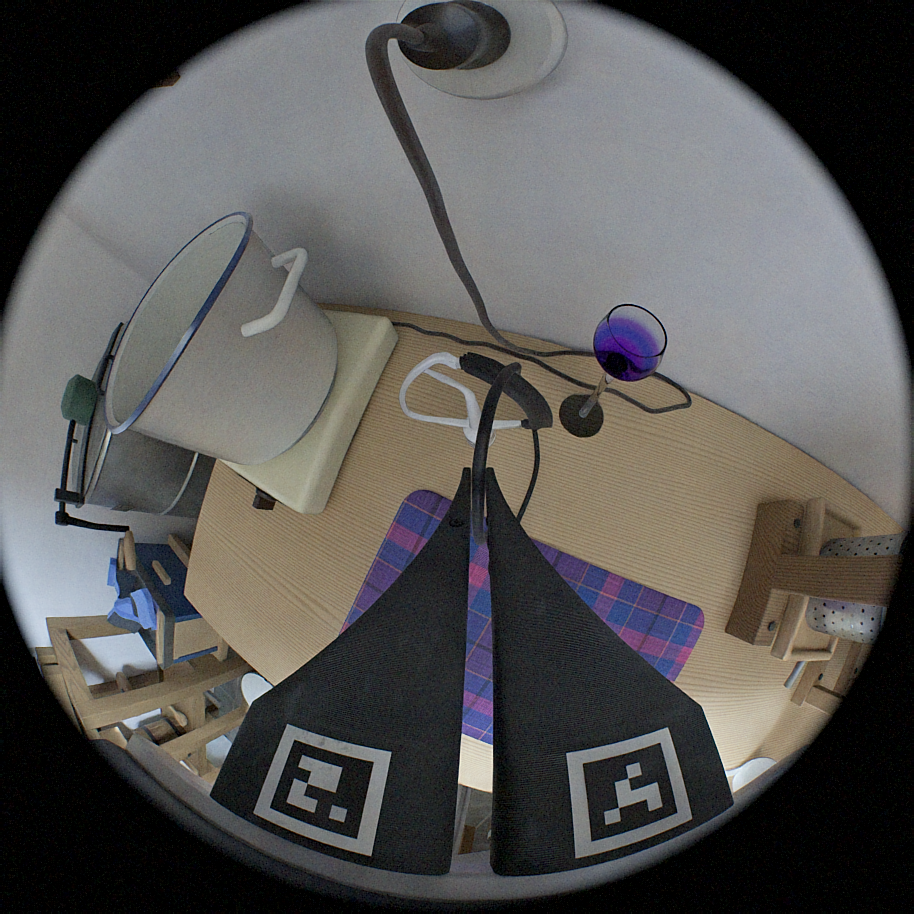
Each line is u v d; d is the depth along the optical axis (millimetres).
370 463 343
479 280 289
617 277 208
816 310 94
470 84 71
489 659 262
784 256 87
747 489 246
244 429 214
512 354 339
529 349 321
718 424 274
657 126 72
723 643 205
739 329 174
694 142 68
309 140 144
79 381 261
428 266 292
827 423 164
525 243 218
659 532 264
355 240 276
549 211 175
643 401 301
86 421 292
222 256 219
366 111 117
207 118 93
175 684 491
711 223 111
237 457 247
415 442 339
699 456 272
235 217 171
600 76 58
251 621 319
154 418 142
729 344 197
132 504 375
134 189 155
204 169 160
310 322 242
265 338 188
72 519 228
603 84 62
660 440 287
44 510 289
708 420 278
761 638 151
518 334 352
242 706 832
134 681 514
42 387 258
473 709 247
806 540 155
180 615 529
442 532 84
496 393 128
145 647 653
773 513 202
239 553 348
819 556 112
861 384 90
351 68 78
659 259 167
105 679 380
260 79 71
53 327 246
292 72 73
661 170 99
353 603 302
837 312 77
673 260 160
